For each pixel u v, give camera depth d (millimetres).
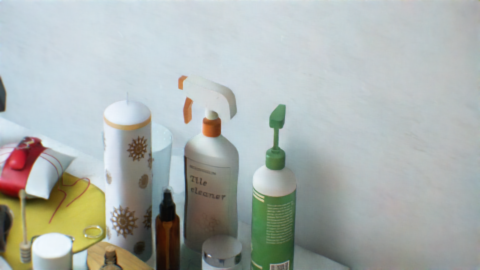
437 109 1946
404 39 1943
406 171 2014
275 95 2121
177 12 2191
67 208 2234
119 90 2328
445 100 1933
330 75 2043
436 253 2028
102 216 2214
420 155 1989
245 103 2164
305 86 2079
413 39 1933
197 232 2113
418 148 1988
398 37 1948
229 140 2210
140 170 2036
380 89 1996
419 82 1950
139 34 2258
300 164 2134
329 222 2136
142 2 2231
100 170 2347
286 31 2068
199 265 2103
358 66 2007
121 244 2079
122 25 2275
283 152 1989
